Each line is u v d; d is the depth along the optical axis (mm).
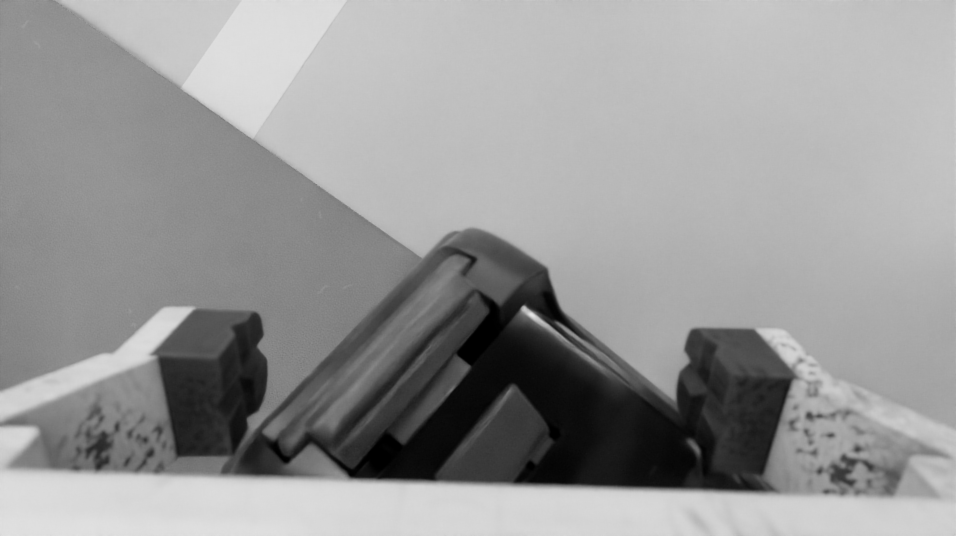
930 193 230
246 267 231
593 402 90
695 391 96
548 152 235
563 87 238
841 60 235
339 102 240
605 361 105
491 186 235
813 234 229
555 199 233
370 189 236
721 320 227
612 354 111
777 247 229
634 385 104
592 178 234
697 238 230
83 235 234
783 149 233
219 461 224
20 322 231
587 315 229
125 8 246
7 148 238
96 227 234
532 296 96
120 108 238
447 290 84
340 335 227
